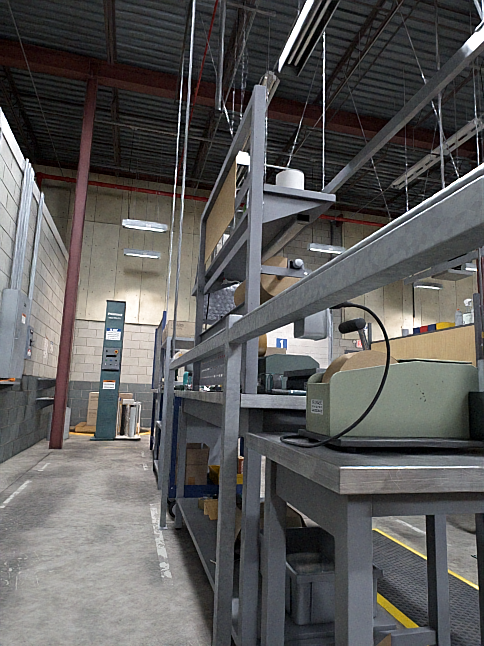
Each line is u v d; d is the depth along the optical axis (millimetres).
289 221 1565
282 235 1646
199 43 6732
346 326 1124
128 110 8406
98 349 9958
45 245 6209
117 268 10297
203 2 6017
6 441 4962
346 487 628
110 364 7384
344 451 808
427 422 897
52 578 2003
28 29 6589
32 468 4601
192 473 3112
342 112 8053
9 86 7605
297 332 791
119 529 2731
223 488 1122
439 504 725
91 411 8306
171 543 2517
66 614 1692
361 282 509
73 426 9539
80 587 1924
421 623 1709
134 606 1775
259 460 1257
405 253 421
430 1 5776
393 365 897
